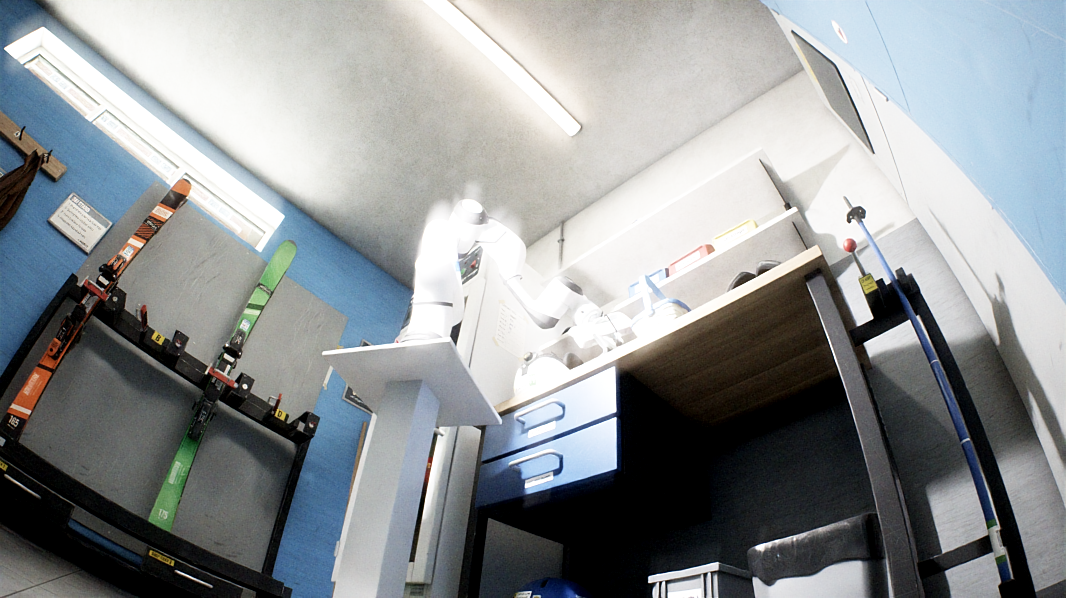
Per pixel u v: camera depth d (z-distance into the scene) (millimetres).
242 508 1893
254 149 2596
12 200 1320
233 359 1960
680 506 1109
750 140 2063
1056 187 324
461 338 1728
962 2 324
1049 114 278
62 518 960
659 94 2261
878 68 762
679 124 2374
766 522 1138
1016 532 457
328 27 2046
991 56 333
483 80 2279
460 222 1551
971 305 966
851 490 1008
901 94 720
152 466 1630
